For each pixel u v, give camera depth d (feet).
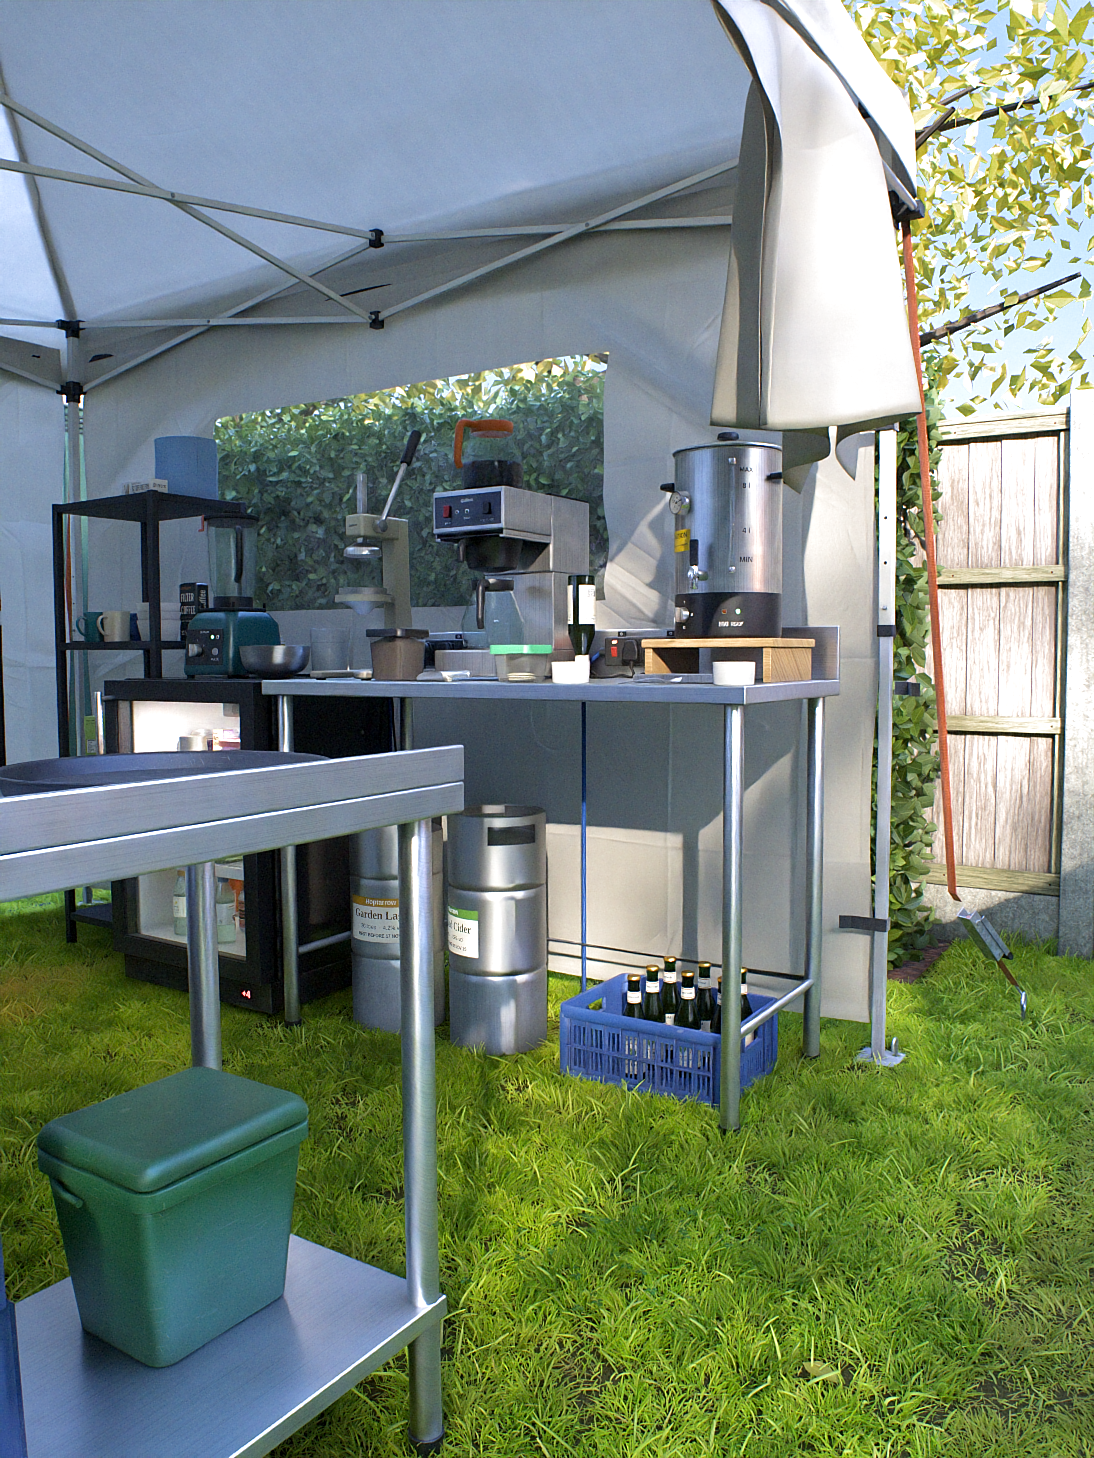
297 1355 3.763
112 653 13.232
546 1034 8.823
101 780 3.955
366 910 8.954
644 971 9.504
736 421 5.975
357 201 10.284
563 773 9.932
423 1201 4.040
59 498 13.277
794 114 5.575
